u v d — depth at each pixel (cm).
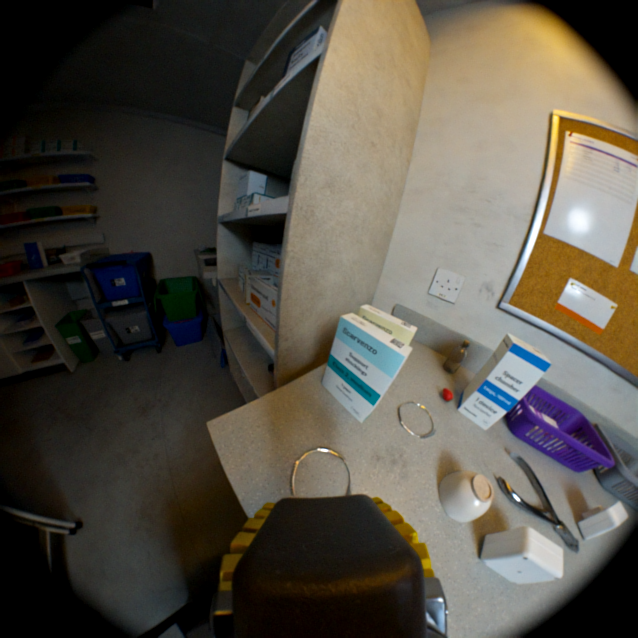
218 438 14.7
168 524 28.2
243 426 17.1
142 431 57.7
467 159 26.9
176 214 119.4
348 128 20.2
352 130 20.9
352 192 28.9
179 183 106.8
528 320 25.0
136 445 49.8
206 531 32.5
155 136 68.7
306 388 25.3
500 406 18.0
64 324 50.8
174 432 66.6
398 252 49.6
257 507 9.7
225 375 118.6
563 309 18.5
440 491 11.7
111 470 32.5
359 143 23.4
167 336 136.2
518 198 21.6
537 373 13.7
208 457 62.7
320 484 12.8
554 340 21.0
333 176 24.0
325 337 47.1
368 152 26.0
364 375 19.2
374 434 19.4
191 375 107.3
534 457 12.7
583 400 14.0
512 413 21.3
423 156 34.7
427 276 44.5
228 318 93.5
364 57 12.2
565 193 12.7
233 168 57.0
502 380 18.0
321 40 12.0
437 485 12.6
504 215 25.4
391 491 12.4
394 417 22.3
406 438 19.0
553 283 19.8
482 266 32.6
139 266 88.9
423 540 7.4
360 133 22.2
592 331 13.2
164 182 96.7
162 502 34.7
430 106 26.4
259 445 15.5
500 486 10.5
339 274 38.5
